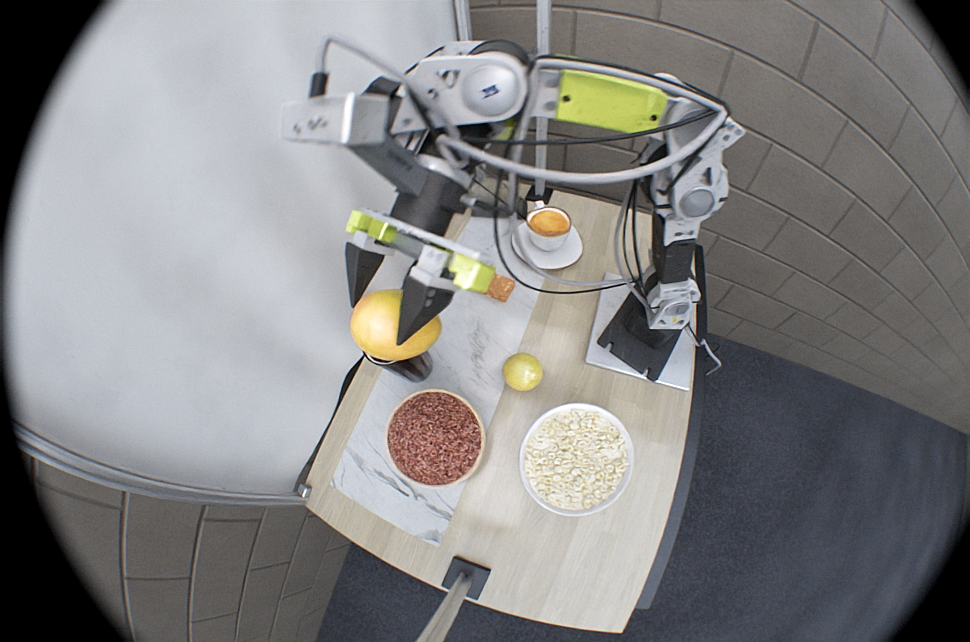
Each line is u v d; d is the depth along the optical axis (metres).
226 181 0.181
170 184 0.123
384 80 0.175
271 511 0.465
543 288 0.569
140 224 0.103
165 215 0.129
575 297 0.555
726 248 0.870
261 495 0.264
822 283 0.719
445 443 0.346
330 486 0.380
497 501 0.377
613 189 0.894
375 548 0.329
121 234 0.084
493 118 0.172
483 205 0.221
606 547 0.326
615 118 0.169
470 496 0.381
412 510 0.366
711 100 0.133
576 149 0.820
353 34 0.237
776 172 0.555
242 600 0.271
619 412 0.439
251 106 0.174
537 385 0.471
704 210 0.218
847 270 0.600
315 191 0.314
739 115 0.497
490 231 0.653
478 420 0.389
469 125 0.201
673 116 0.153
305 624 0.494
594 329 0.505
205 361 0.201
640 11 0.395
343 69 0.261
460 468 0.352
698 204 0.214
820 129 0.367
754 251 0.813
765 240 0.753
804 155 0.457
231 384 0.239
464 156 0.202
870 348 0.734
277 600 0.402
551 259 0.589
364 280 0.261
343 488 0.378
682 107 0.145
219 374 0.221
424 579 0.306
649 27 0.422
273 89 0.187
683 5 0.333
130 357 0.105
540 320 0.533
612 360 0.473
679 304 0.357
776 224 0.682
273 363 0.309
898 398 0.753
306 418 0.382
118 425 0.082
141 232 0.106
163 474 0.129
